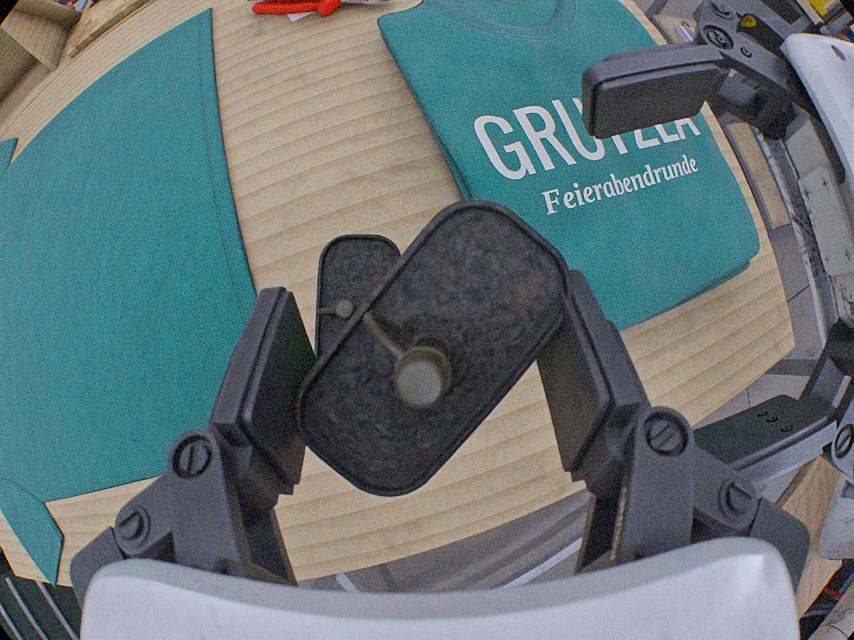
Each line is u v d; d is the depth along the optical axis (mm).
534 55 269
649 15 1120
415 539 280
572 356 77
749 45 55
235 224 281
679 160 271
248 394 66
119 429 269
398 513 281
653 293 266
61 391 266
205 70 289
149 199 281
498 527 1126
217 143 285
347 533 278
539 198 262
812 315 1229
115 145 282
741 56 57
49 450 261
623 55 74
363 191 293
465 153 258
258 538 67
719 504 50
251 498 66
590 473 71
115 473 265
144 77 287
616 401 60
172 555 55
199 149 285
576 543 996
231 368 70
